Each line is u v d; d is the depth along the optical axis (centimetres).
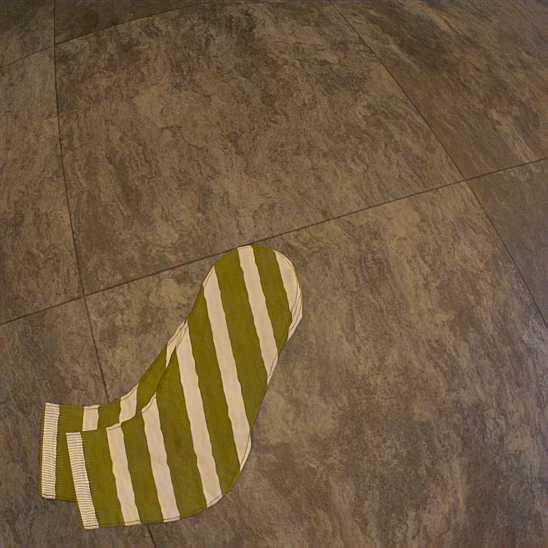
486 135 49.2
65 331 38.1
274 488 33.4
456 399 36.4
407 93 51.3
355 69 52.7
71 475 32.6
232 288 39.8
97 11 58.4
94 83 51.0
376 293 40.4
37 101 50.0
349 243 42.4
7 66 53.5
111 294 39.7
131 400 35.7
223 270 40.5
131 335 38.2
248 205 43.8
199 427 34.8
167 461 33.6
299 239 42.4
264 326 38.4
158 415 35.1
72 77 51.7
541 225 44.2
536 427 35.2
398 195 44.9
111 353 37.5
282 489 33.3
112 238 42.0
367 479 33.7
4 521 30.6
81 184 44.6
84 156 46.1
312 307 39.7
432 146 47.9
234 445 34.4
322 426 35.5
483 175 46.5
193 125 48.0
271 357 37.3
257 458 34.3
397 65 53.6
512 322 39.4
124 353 37.5
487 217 44.2
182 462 33.6
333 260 41.6
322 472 33.9
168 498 32.3
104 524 31.3
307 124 48.4
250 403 35.8
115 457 33.5
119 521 31.5
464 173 46.5
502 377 37.2
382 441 35.0
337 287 40.5
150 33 55.3
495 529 31.4
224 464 33.7
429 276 41.2
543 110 52.3
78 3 59.9
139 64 52.4
